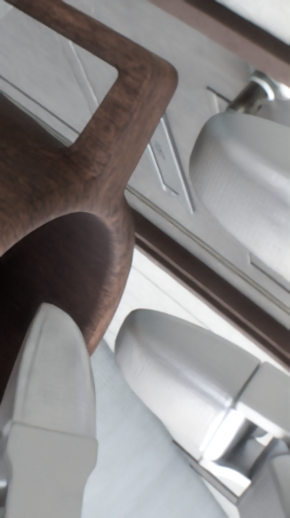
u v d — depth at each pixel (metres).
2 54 1.346
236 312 1.384
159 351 0.199
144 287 1.864
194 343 0.199
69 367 0.154
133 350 0.204
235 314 1.398
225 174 0.162
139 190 1.380
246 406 0.187
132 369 0.206
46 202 0.262
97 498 4.689
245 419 0.191
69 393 0.150
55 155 0.277
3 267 0.357
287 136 0.160
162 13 0.805
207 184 0.167
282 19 0.596
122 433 4.298
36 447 0.140
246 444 0.208
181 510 6.408
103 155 0.272
